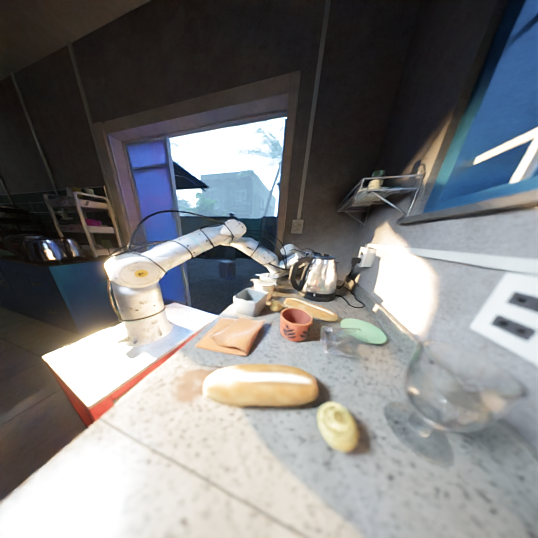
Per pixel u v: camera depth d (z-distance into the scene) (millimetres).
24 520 137
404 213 463
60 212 1651
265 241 4934
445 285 307
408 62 628
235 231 595
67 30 1003
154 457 178
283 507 149
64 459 174
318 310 484
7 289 1406
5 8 913
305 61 754
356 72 715
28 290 1264
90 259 1257
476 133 330
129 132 1169
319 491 159
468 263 258
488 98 311
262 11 742
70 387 361
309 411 232
